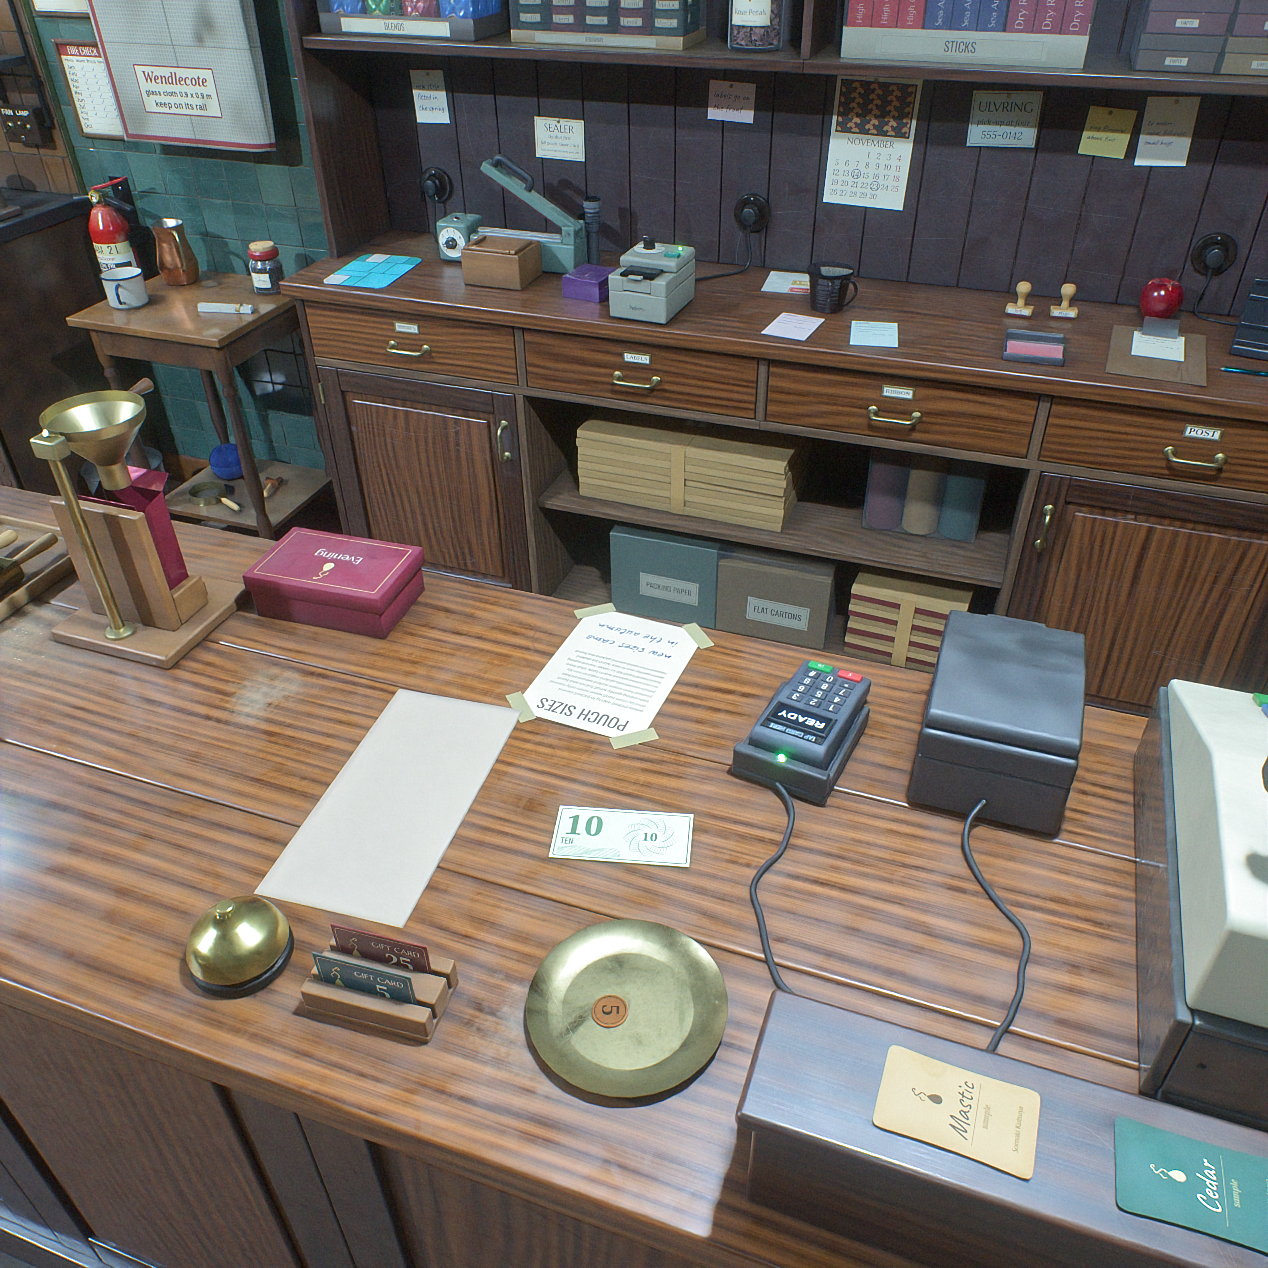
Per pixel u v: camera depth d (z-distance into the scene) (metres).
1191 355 1.981
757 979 0.888
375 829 1.027
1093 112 2.031
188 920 0.943
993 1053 0.692
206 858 1.000
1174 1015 0.749
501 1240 0.943
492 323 2.249
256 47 2.498
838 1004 0.869
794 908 0.947
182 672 1.225
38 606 1.334
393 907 0.951
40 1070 1.105
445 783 1.076
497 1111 0.798
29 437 2.970
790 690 1.121
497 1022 0.858
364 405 2.525
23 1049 1.086
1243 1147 0.640
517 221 2.560
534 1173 0.761
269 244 2.728
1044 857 0.991
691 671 1.218
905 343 2.051
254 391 3.178
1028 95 2.051
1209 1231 0.599
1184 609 2.114
